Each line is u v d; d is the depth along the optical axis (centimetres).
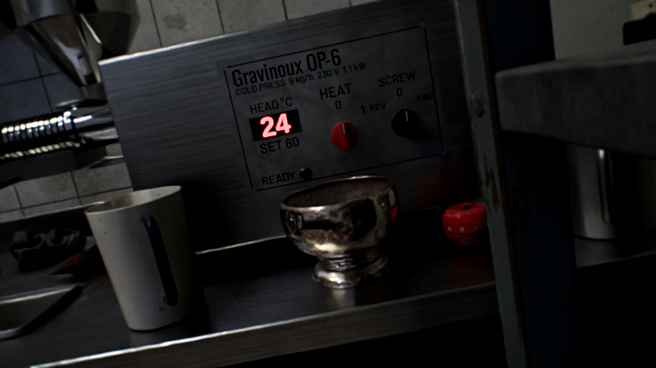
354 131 63.7
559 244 24.4
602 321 95.0
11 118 110.2
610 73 13.5
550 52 22.5
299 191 61.4
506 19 22.2
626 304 85.1
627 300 84.6
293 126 64.5
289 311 50.9
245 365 122.1
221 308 55.4
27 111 109.8
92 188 113.3
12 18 69.6
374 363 121.6
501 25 22.3
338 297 51.8
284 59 62.9
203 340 49.2
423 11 61.5
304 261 65.5
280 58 62.8
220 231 67.7
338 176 65.9
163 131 65.0
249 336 49.1
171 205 52.8
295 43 62.5
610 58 13.6
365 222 50.1
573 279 24.8
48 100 109.3
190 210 67.1
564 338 25.4
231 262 71.8
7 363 52.4
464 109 63.9
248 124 64.6
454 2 61.3
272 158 65.5
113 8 71.2
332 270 55.3
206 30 105.8
